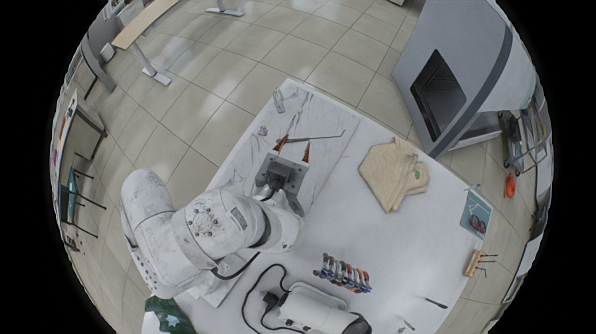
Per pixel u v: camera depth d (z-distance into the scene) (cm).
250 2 205.7
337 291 54.3
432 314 49.2
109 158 145.4
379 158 64.1
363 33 185.8
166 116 156.7
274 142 67.2
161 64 176.8
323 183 63.5
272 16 193.4
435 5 79.6
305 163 52.5
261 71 168.1
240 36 183.3
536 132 166.5
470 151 149.0
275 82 164.5
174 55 179.7
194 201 21.2
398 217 60.7
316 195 62.5
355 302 53.0
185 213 20.2
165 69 174.1
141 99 163.8
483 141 152.5
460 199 61.9
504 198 134.9
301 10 197.0
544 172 99.1
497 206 133.1
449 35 83.1
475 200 61.2
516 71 48.2
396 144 65.6
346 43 179.7
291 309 40.9
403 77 152.5
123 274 113.3
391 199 60.5
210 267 19.7
